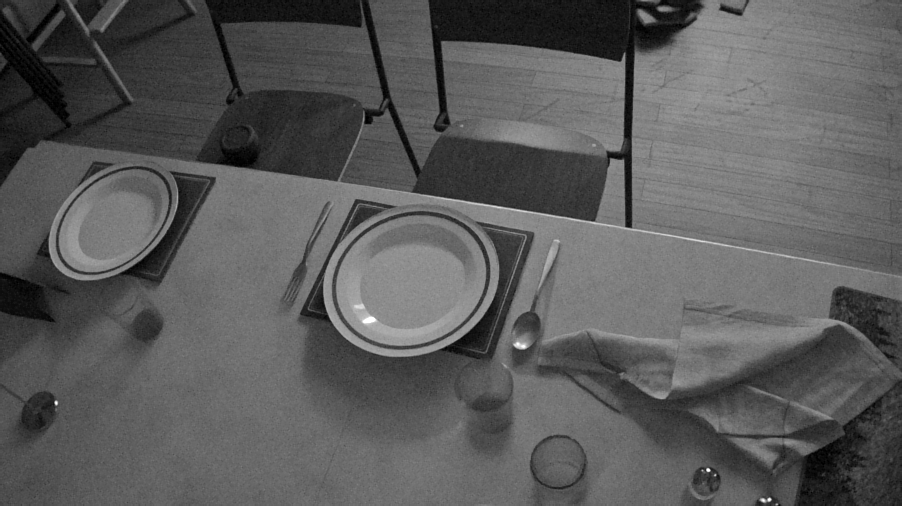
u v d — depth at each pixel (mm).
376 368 1049
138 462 1023
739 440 902
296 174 1673
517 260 1104
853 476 858
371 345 1041
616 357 985
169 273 1200
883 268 1804
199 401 1063
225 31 2756
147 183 1298
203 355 1104
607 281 1067
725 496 877
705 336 986
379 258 1136
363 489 956
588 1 1383
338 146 1698
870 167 1976
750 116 2138
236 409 1047
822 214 1920
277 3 1654
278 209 1236
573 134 1609
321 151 1699
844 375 928
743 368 944
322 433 1008
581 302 1055
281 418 1029
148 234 1232
